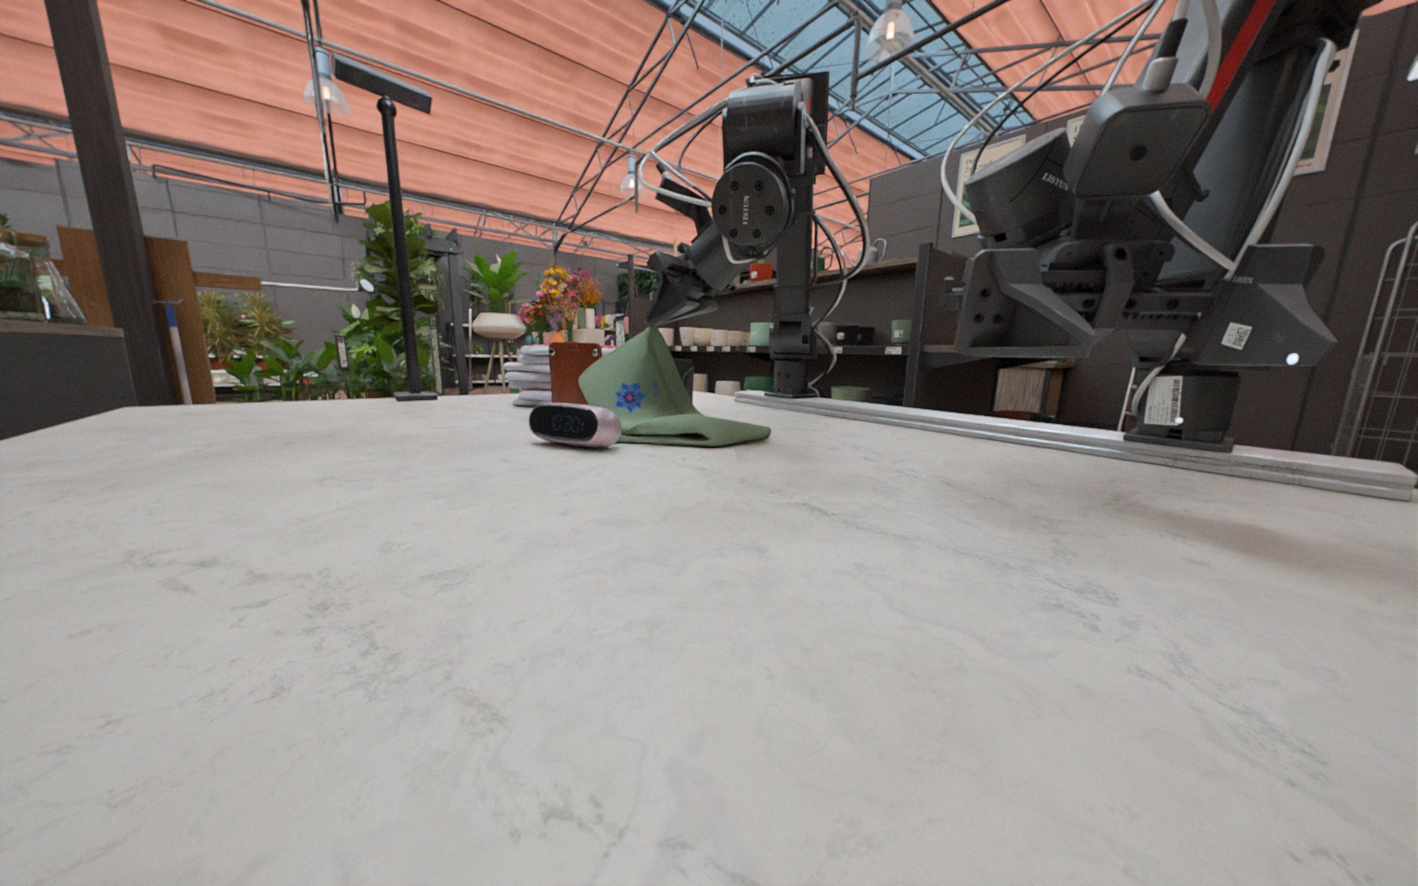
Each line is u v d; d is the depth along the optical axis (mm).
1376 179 3040
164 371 1802
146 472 310
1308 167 3243
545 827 86
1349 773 102
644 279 10538
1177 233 288
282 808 88
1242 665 138
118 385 1388
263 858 80
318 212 7914
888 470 367
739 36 7468
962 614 161
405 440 436
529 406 714
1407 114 2930
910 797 94
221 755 99
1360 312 3137
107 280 1673
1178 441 394
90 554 190
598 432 394
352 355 4826
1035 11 5726
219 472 314
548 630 146
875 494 301
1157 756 105
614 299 11730
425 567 186
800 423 611
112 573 175
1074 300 251
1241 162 358
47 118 6136
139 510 240
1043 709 118
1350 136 3102
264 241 7549
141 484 284
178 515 235
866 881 78
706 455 404
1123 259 242
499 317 5239
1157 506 290
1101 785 97
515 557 197
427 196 8941
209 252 7181
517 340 10354
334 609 155
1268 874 81
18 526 216
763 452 423
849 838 85
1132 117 223
